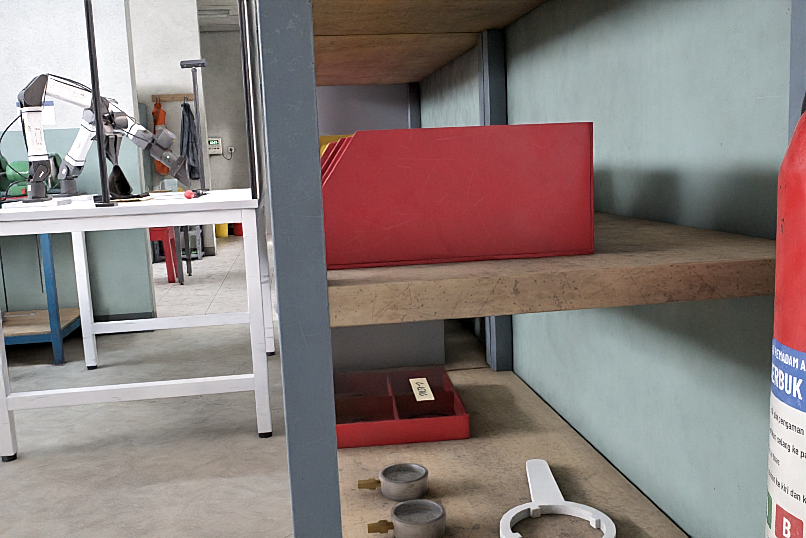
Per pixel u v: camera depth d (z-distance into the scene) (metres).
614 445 1.077
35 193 2.751
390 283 0.537
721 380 0.788
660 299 0.567
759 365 0.720
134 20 7.683
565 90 1.179
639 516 0.922
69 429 2.810
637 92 0.937
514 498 0.987
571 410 1.244
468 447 1.168
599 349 1.111
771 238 0.689
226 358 3.760
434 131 0.605
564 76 1.180
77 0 4.143
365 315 0.537
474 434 1.222
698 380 0.835
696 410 0.843
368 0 1.159
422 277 0.552
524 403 1.362
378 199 0.607
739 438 0.761
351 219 0.607
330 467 0.546
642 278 0.563
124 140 4.281
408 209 0.611
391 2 1.181
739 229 0.739
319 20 1.305
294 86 0.506
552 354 1.322
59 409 3.054
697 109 0.801
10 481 2.349
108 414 2.967
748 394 0.741
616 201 1.019
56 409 3.056
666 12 0.852
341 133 2.532
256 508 2.100
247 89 2.465
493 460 1.114
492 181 0.616
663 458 0.929
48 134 4.218
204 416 2.897
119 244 4.356
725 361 0.778
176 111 7.866
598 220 0.938
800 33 0.575
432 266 0.606
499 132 0.611
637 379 0.989
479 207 0.618
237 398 3.105
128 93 4.249
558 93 1.211
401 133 0.602
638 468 1.002
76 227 2.447
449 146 0.608
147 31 7.716
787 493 0.463
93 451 2.578
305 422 0.539
